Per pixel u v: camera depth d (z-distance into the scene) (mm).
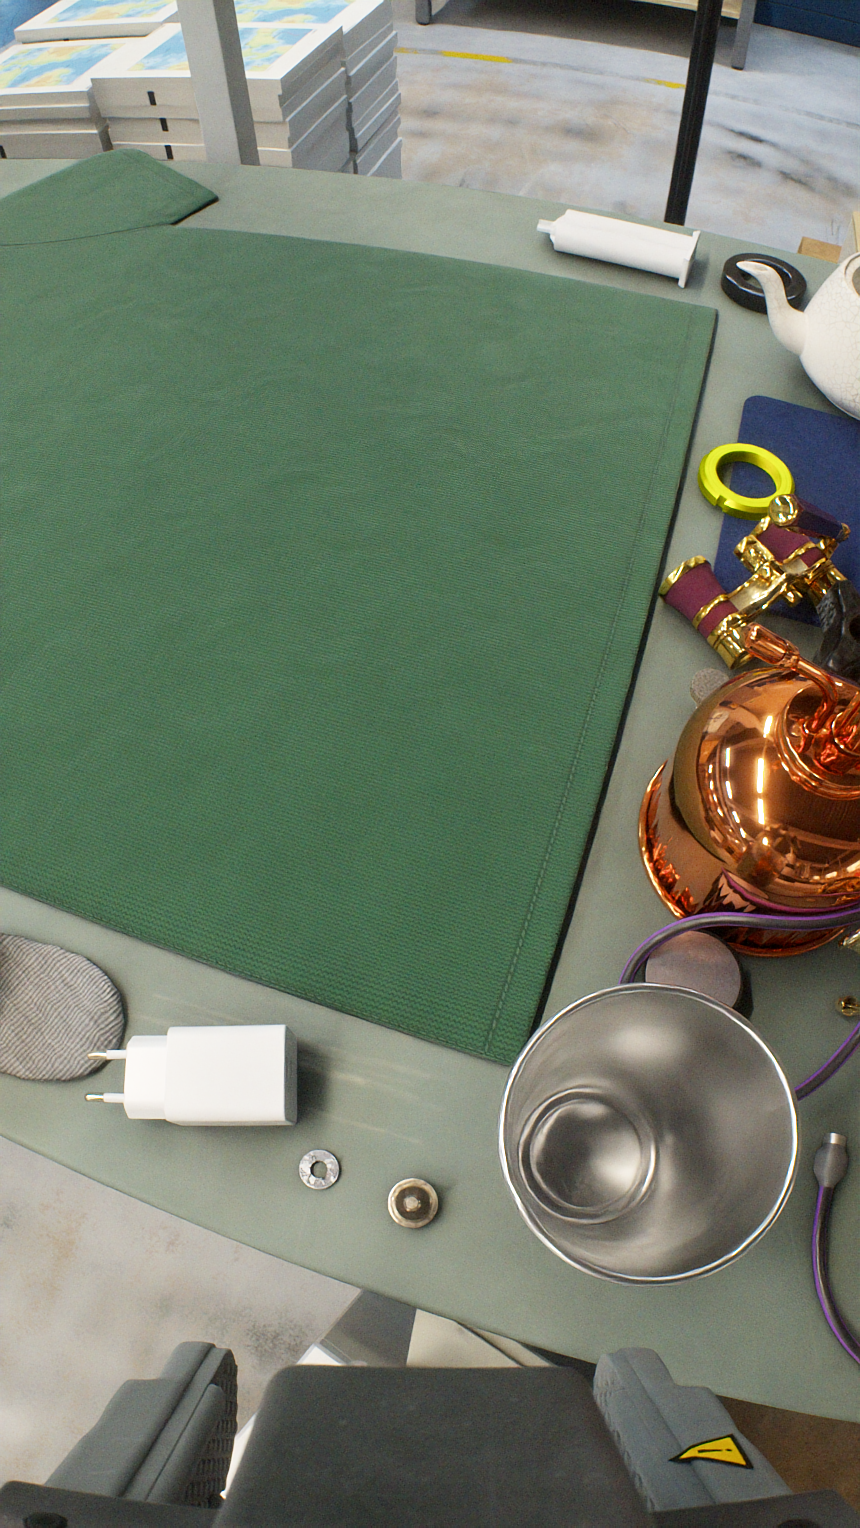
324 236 651
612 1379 143
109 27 1333
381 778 430
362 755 436
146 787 435
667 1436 116
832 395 513
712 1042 274
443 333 578
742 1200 252
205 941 399
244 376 569
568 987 384
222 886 410
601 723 436
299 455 531
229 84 755
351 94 1368
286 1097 345
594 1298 325
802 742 315
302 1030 383
